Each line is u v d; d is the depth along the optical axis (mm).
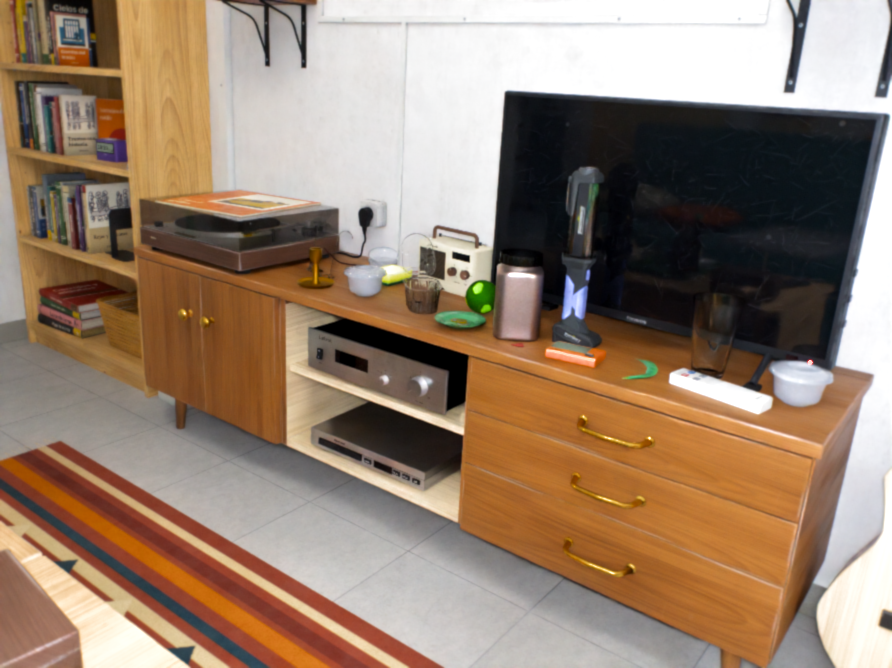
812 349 1358
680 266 1479
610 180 1534
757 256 1385
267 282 1903
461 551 1835
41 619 806
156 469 2131
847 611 1345
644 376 1396
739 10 1500
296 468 2177
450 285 1895
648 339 1625
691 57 1573
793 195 1325
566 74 1745
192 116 2472
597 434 1357
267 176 2422
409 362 1698
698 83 1576
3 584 856
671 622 1399
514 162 1666
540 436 1486
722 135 1379
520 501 1550
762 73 1500
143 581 1662
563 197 1608
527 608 1648
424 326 1631
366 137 2142
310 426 2055
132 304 2844
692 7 1551
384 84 2064
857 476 1553
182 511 1938
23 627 793
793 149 1310
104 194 2668
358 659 1473
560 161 1595
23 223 2895
